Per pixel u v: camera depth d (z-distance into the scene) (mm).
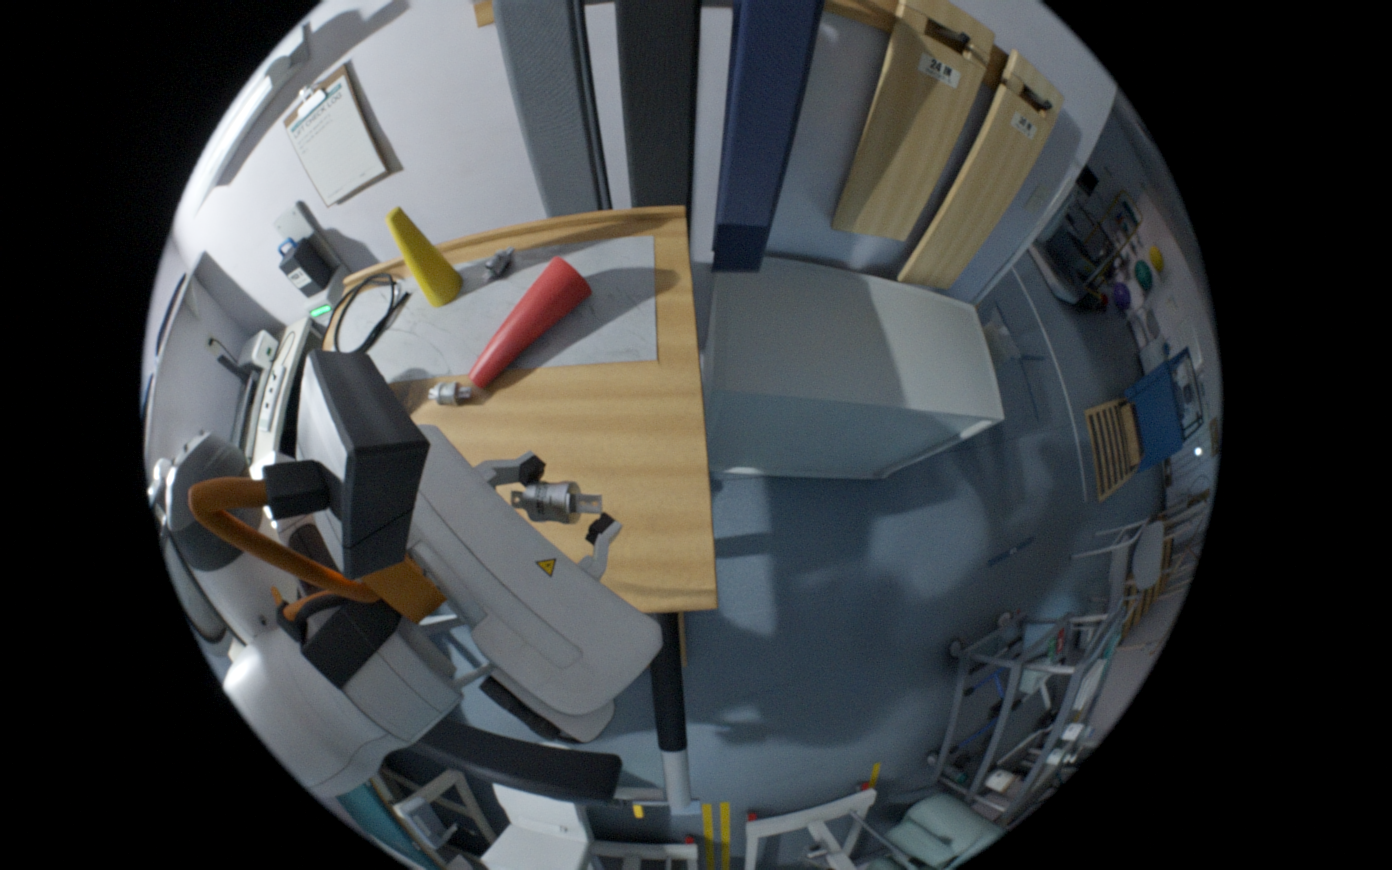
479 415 394
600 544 199
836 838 554
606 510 360
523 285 463
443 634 1069
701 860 552
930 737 831
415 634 98
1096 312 2002
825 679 1052
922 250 683
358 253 592
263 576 61
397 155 403
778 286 755
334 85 156
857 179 526
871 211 595
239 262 325
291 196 315
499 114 410
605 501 363
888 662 1057
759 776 860
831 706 997
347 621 67
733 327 712
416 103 317
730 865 512
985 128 328
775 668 1085
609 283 462
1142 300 1565
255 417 546
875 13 210
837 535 1280
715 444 1075
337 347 427
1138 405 1207
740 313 725
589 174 469
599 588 169
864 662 1069
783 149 434
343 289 612
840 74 364
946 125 359
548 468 374
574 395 405
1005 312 1757
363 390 59
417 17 142
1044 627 959
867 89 380
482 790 699
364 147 334
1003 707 490
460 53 261
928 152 429
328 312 597
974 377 689
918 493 1333
